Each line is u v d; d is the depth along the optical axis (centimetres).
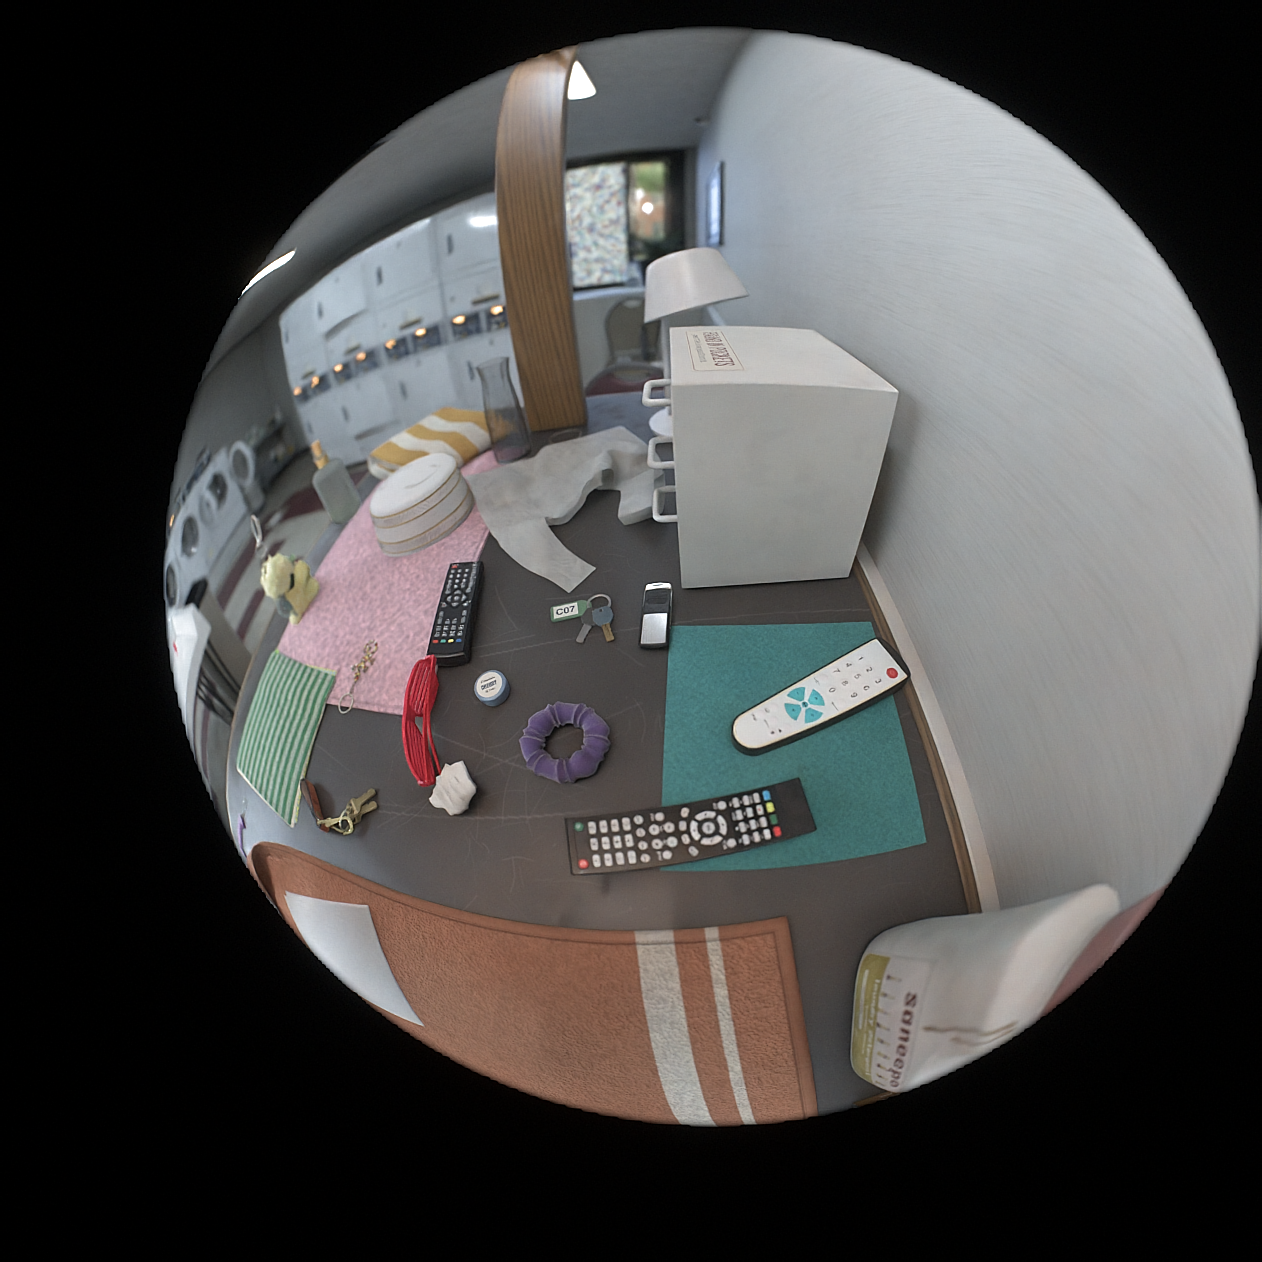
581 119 119.9
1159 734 11.2
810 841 29.0
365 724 33.6
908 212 28.1
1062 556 21.3
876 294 40.7
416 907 20.6
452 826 27.8
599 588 49.7
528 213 48.4
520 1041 12.5
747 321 120.5
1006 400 24.7
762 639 44.3
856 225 39.6
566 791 32.0
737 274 127.2
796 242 63.0
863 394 33.3
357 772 29.2
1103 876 11.5
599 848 26.7
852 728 36.6
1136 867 8.5
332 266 189.6
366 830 24.9
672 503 62.3
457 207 153.6
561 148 39.1
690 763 34.4
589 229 278.9
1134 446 13.4
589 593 49.1
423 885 22.8
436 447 68.5
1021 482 24.9
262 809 19.4
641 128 157.0
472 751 33.7
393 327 205.7
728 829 28.3
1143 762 12.0
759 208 82.8
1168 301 5.3
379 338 208.3
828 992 18.9
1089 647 18.7
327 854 20.7
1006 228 16.9
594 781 32.9
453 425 76.6
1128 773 13.1
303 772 26.4
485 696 36.6
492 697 36.6
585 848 26.6
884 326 41.0
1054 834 18.5
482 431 75.9
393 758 31.5
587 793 32.0
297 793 24.1
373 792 27.8
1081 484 18.7
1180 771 8.2
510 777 32.3
